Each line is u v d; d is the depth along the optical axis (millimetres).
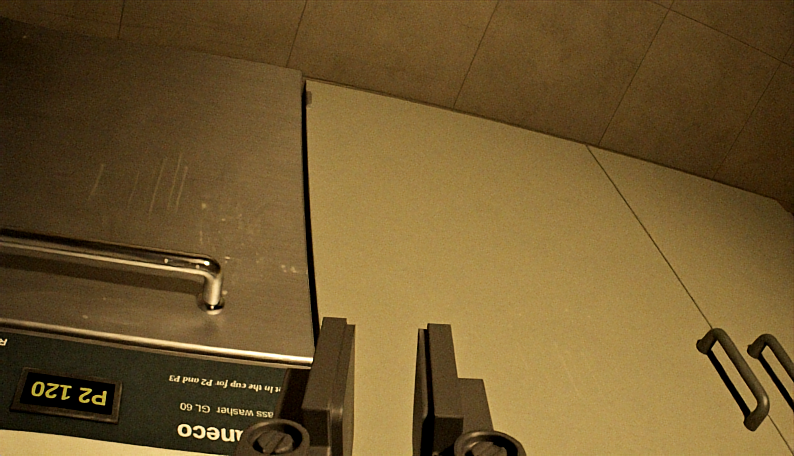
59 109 649
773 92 1484
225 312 551
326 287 656
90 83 719
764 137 1566
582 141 1417
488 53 1220
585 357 748
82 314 465
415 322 674
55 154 589
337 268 686
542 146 1171
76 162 597
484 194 945
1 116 592
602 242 980
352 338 138
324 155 849
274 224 676
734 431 754
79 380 417
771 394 850
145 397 445
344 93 1019
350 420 139
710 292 1003
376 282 696
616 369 754
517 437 609
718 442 726
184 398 464
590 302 841
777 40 1391
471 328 704
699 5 1281
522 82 1283
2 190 514
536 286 818
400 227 794
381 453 529
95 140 639
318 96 975
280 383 524
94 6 885
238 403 487
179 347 500
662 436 695
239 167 726
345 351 133
